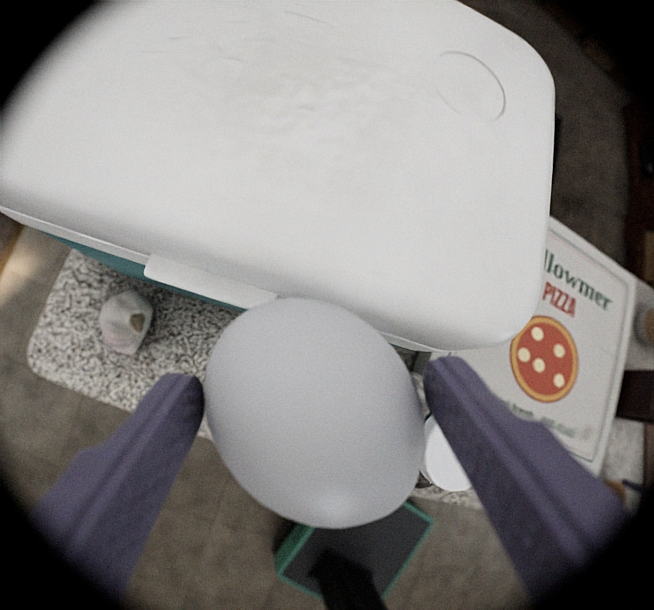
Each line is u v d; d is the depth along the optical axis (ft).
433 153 0.548
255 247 0.459
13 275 3.644
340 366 0.265
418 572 4.276
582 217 6.017
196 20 0.485
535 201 0.589
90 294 1.230
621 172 6.623
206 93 0.470
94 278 1.242
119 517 0.168
